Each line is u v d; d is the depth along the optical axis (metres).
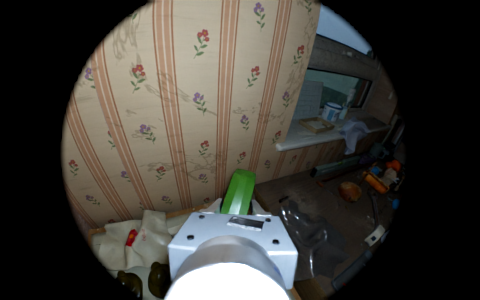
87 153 0.320
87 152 0.318
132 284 0.289
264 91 0.414
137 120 0.330
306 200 0.604
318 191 0.649
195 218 0.165
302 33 0.352
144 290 0.314
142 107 0.318
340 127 0.750
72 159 0.308
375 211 0.557
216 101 0.378
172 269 0.116
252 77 0.377
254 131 0.485
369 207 0.587
